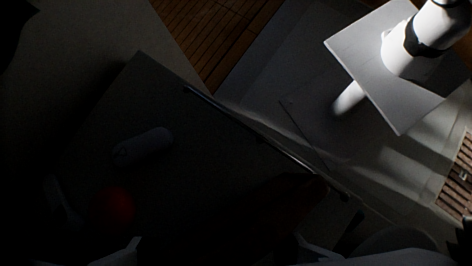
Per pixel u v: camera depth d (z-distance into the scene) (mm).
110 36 475
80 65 450
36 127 431
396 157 1165
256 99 1298
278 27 1385
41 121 436
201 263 105
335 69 1282
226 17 1431
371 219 1025
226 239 145
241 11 1431
